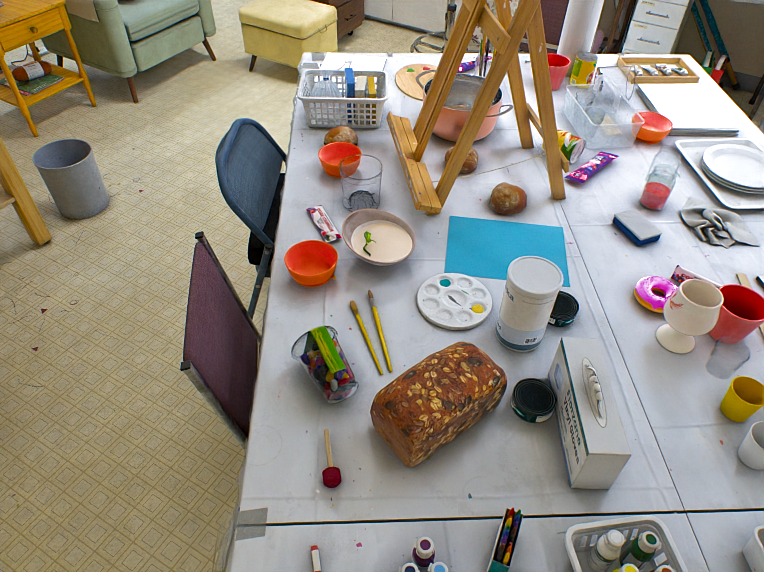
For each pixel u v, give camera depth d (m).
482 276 1.406
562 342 1.110
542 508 1.007
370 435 1.099
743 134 1.904
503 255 1.461
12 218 2.641
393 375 1.198
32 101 3.028
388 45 4.038
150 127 3.214
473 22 1.360
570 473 1.033
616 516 1.000
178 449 1.859
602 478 1.004
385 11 4.194
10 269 2.411
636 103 2.034
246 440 1.295
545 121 1.440
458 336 1.274
